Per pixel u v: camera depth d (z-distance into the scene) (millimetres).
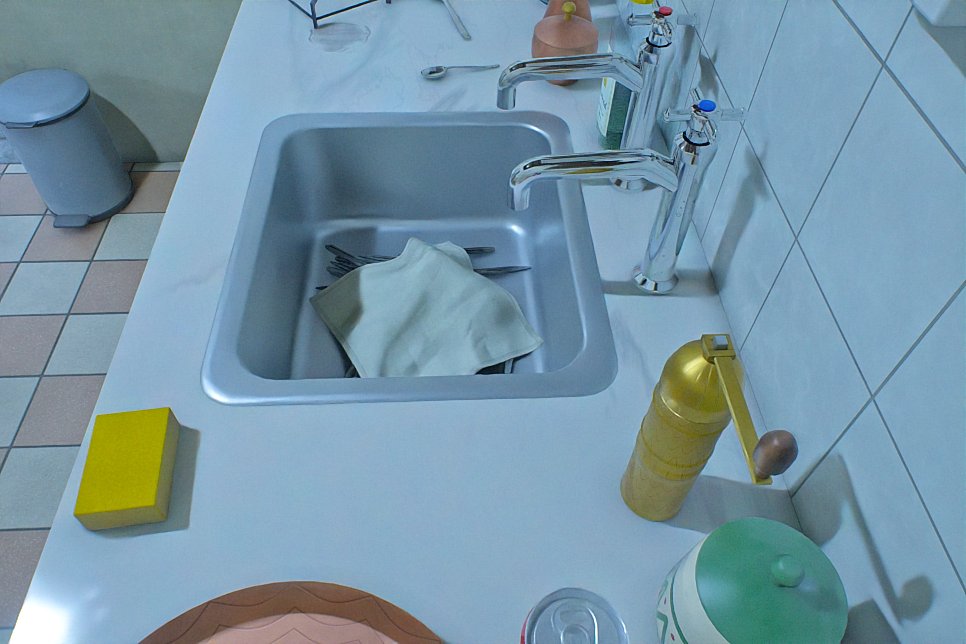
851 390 481
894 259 431
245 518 556
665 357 663
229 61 989
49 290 1909
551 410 624
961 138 373
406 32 1047
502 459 592
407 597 518
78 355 1770
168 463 569
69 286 1919
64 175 1943
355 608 502
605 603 378
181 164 2265
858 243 469
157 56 1991
